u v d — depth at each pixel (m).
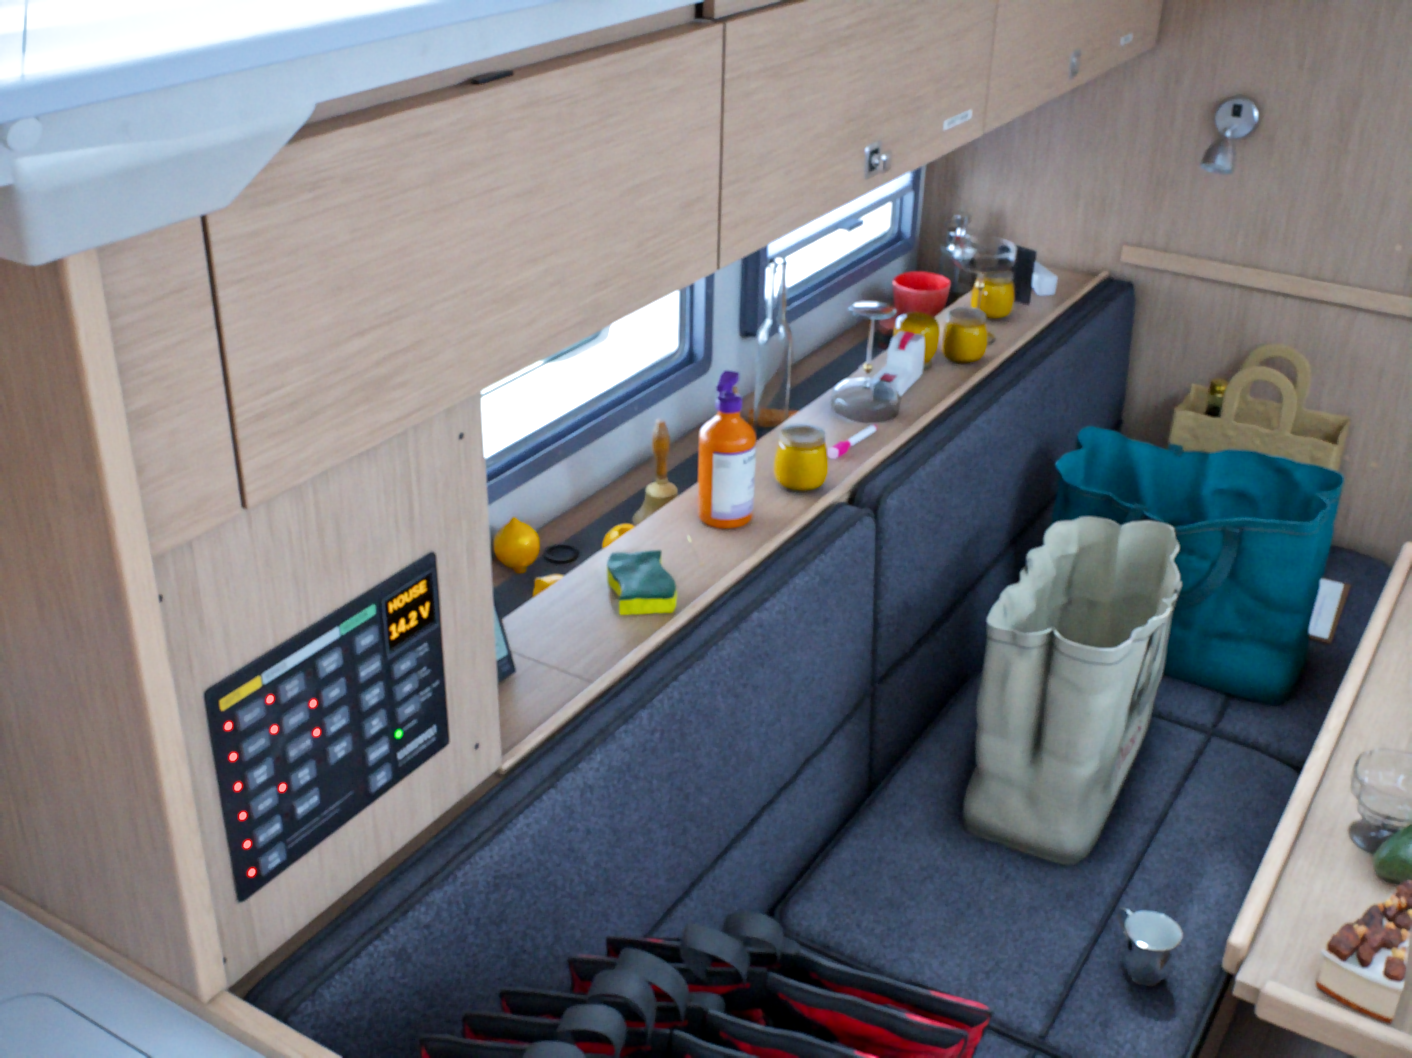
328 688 1.216
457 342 1.220
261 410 1.055
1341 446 2.739
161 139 0.787
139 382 0.958
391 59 0.898
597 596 1.811
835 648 1.969
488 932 1.413
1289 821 1.677
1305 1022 1.443
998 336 2.598
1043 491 2.596
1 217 0.766
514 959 1.462
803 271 2.739
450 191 1.163
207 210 0.883
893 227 2.941
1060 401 2.568
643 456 2.356
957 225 2.927
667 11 1.407
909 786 2.167
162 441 0.987
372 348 1.135
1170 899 1.965
